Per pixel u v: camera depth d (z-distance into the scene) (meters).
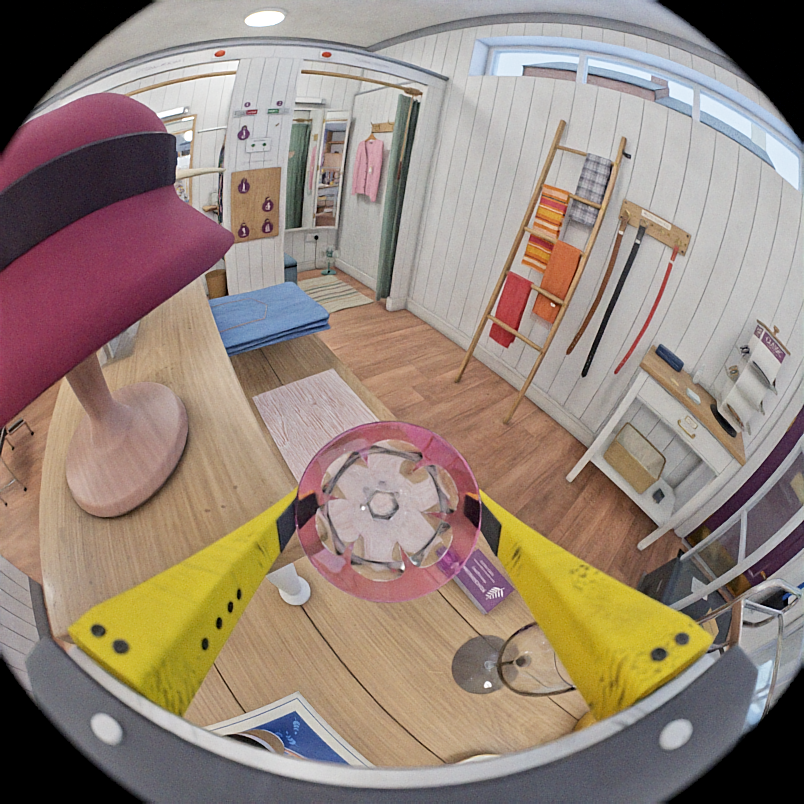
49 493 0.118
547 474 1.557
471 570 0.387
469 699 0.255
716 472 0.805
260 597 0.324
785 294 0.442
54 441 0.152
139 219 0.079
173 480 0.174
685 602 0.607
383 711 0.236
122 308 0.073
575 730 0.187
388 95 1.702
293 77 0.879
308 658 0.277
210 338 0.300
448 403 1.862
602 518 1.367
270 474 0.196
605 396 1.565
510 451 1.647
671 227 0.876
